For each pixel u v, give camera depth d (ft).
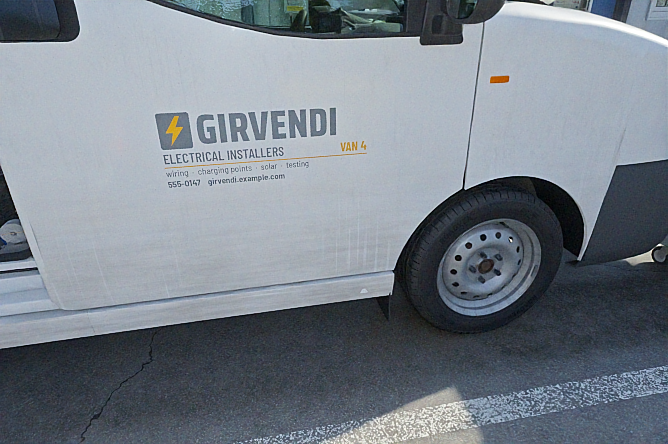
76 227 3.993
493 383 4.964
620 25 4.309
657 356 5.325
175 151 3.876
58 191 3.820
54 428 4.539
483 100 4.264
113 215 4.008
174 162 3.914
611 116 4.643
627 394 4.804
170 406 4.753
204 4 12.615
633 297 6.420
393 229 4.675
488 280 5.470
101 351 5.568
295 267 4.658
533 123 4.497
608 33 4.236
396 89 4.045
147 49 3.505
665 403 4.694
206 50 3.592
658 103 4.690
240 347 5.577
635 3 15.189
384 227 4.640
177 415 4.643
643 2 15.232
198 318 4.706
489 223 5.147
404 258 5.241
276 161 4.098
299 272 4.705
